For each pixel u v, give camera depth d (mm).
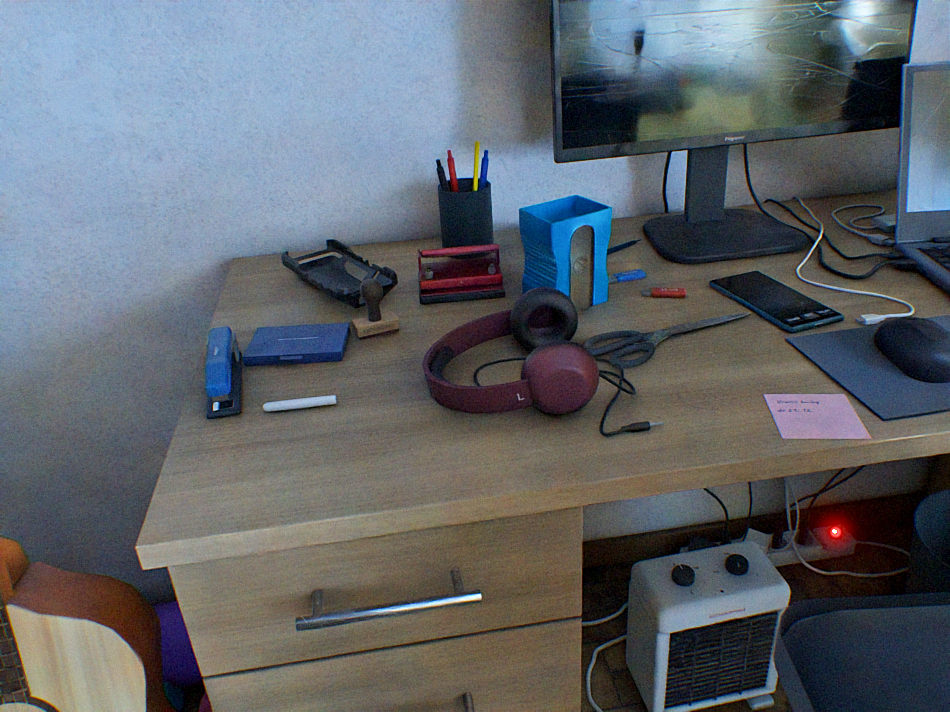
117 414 1302
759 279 994
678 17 988
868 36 1043
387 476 686
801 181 1301
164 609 1381
